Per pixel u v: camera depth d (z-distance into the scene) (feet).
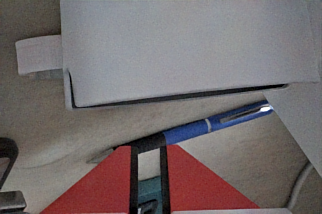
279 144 1.889
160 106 1.517
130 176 0.694
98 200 0.631
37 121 1.375
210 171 0.680
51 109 1.366
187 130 1.590
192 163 0.698
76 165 1.548
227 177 1.904
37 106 1.341
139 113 1.502
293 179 2.098
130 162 0.716
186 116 1.590
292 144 1.923
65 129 1.433
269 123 1.779
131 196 0.663
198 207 0.614
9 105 1.304
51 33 1.212
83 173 1.584
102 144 1.530
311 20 1.192
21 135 1.386
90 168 1.581
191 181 0.661
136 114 1.501
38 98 1.325
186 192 0.641
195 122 1.607
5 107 1.304
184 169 0.686
